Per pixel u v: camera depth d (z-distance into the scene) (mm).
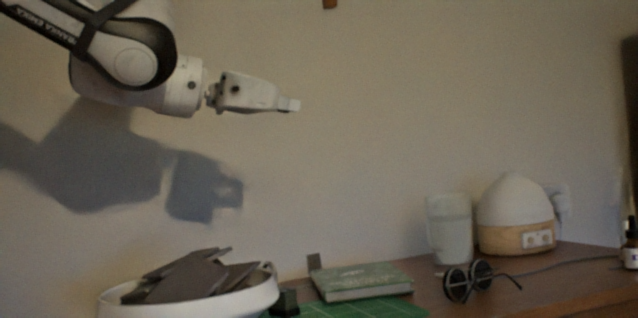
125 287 1288
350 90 1712
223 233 1603
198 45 1581
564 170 1939
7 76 1443
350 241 1714
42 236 1468
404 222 1765
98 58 1046
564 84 1938
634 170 2026
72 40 1033
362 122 1724
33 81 1461
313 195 1680
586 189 1966
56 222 1477
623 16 2010
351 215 1714
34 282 1462
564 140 1939
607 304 1295
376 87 1737
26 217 1457
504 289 1370
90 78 1146
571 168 1947
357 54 1719
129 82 1060
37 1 1012
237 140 1614
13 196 1448
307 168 1674
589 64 1968
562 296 1284
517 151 1884
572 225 1949
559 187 1885
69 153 1486
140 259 1538
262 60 1634
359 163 1721
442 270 1576
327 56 1691
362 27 1723
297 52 1664
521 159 1889
